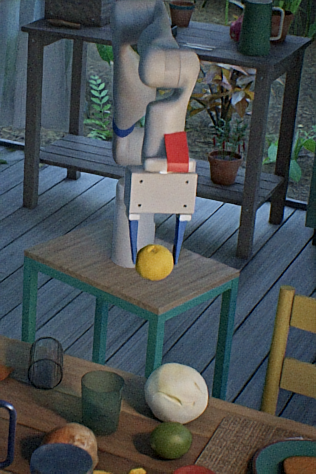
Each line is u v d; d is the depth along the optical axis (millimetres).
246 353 3793
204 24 4754
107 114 6443
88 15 4649
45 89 5493
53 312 4022
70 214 4869
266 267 4435
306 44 4527
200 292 2597
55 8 4711
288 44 4476
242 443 1979
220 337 2755
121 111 2464
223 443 1977
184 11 4662
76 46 5032
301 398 3540
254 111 4283
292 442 1961
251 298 4178
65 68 5435
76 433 1887
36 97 4720
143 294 2558
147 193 2021
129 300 2551
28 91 4728
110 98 7093
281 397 3542
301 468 1879
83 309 4050
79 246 2792
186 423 2039
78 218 4830
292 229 4797
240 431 2014
